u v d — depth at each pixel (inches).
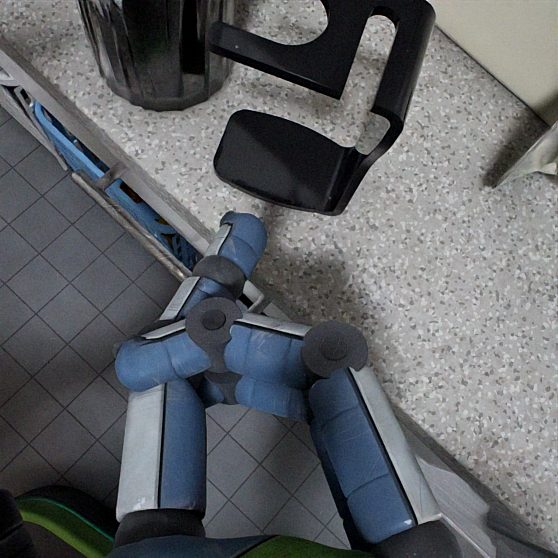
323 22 12.41
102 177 15.70
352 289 11.10
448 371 11.00
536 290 11.66
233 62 11.87
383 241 11.43
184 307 5.99
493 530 17.30
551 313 11.58
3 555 10.94
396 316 11.11
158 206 18.21
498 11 11.20
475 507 22.63
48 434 42.39
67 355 43.86
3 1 11.46
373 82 12.24
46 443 42.23
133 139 11.18
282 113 11.76
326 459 5.47
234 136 11.27
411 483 4.26
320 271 11.10
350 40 7.08
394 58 7.11
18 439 42.02
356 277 11.17
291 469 44.26
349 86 12.13
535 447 10.90
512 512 10.66
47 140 41.14
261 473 43.88
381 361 10.86
